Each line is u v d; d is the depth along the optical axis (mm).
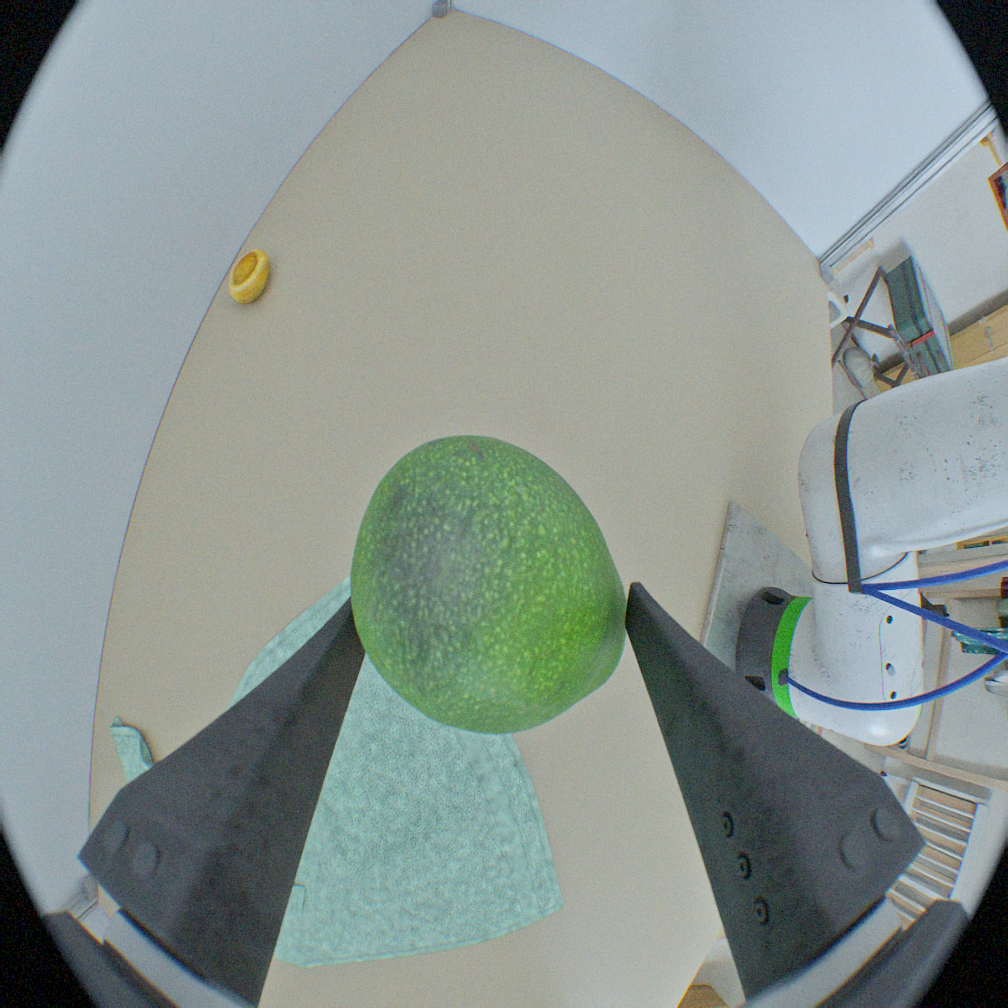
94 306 204
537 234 478
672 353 482
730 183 582
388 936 316
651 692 76
